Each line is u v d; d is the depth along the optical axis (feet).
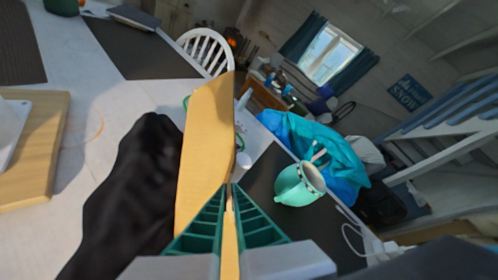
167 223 0.529
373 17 7.211
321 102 8.611
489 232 6.807
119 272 0.358
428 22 5.199
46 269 0.300
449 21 4.815
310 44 9.304
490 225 6.694
